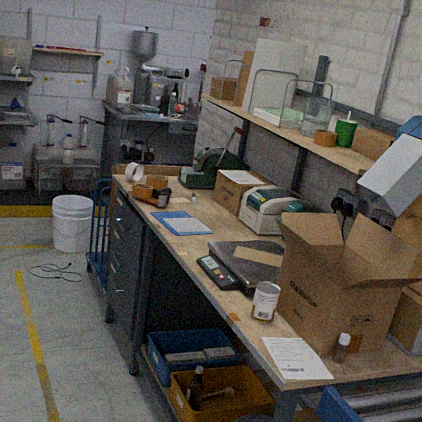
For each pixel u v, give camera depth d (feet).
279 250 7.172
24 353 9.863
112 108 15.808
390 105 6.937
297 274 5.705
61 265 13.189
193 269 6.801
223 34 11.156
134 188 8.733
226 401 8.406
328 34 8.025
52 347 10.149
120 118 15.068
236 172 9.199
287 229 5.505
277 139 9.467
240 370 8.584
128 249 9.355
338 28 7.805
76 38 15.829
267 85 8.336
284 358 5.283
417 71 6.479
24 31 15.283
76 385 9.264
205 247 7.473
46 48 15.226
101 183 17.802
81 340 10.483
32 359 9.738
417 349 5.594
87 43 15.993
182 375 8.240
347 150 6.910
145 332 9.551
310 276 5.490
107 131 17.097
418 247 5.994
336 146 7.042
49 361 9.756
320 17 8.179
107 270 11.538
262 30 9.768
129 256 9.317
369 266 5.757
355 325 5.355
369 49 7.248
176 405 8.037
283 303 5.975
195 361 8.614
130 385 9.463
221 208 9.029
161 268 9.074
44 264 13.067
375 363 5.408
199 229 7.977
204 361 8.548
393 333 5.860
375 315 5.382
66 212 13.397
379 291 5.246
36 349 10.020
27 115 14.843
